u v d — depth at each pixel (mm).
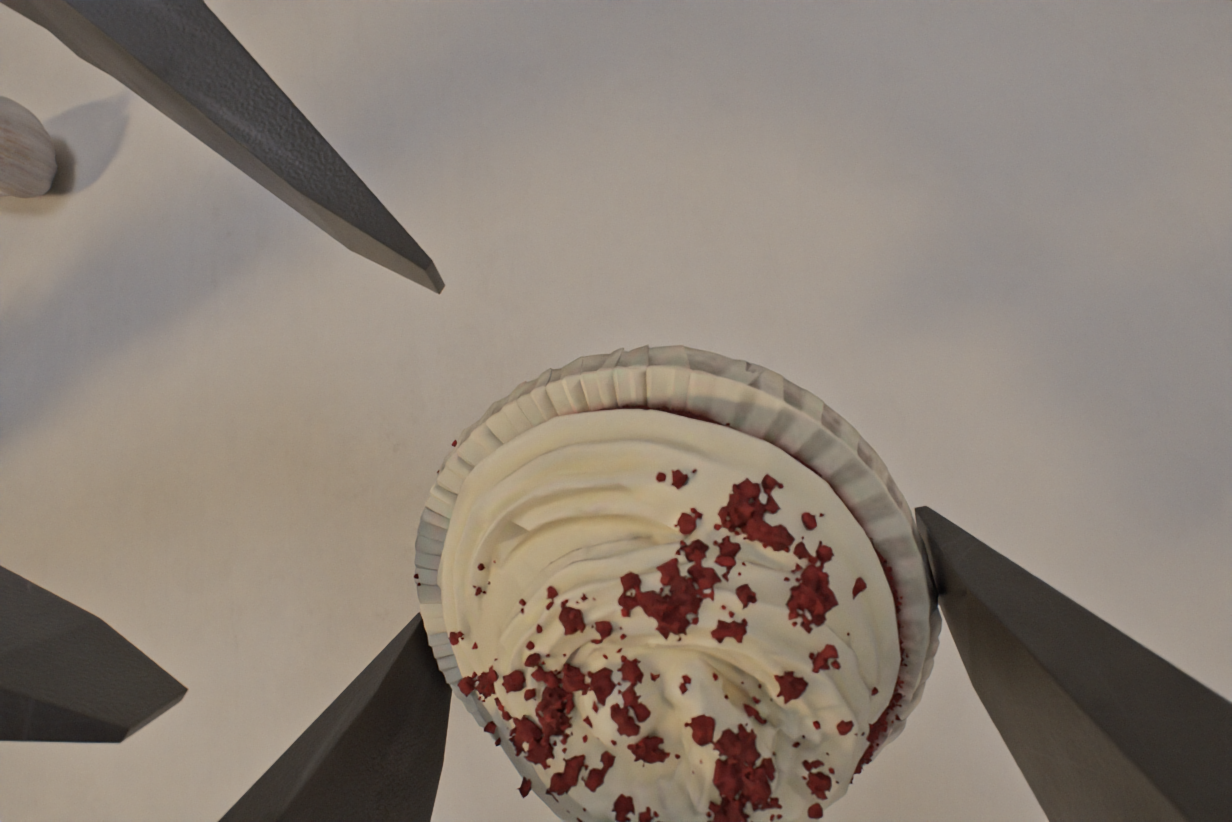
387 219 65
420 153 313
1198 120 270
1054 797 56
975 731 220
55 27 84
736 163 291
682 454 60
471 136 312
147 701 62
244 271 307
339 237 74
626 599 55
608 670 59
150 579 270
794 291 271
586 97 310
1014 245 265
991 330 256
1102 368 247
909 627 71
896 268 268
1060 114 278
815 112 293
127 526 278
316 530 267
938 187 276
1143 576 227
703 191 289
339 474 273
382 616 254
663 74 309
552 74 317
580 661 62
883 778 219
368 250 72
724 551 58
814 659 56
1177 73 277
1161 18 285
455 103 319
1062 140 275
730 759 55
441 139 314
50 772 253
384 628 253
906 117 287
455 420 273
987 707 66
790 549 58
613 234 288
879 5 305
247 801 64
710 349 268
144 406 293
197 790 245
